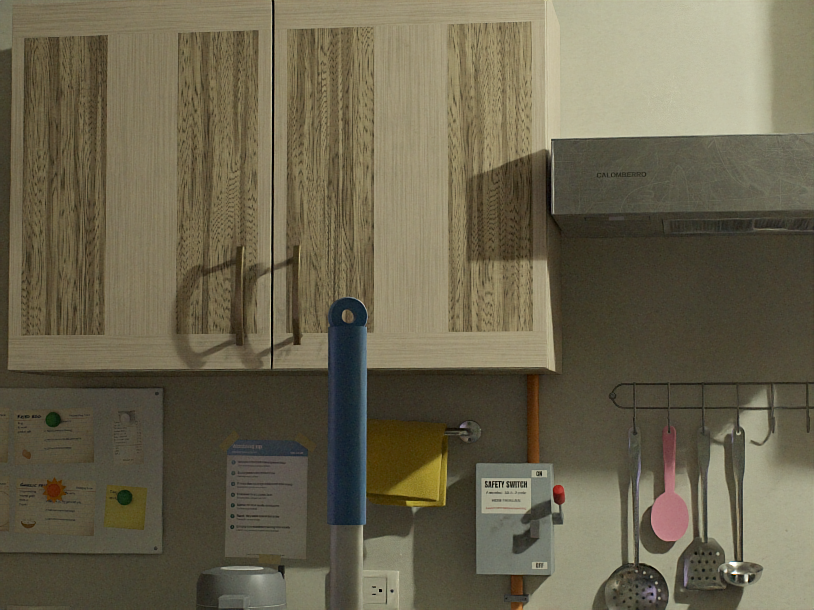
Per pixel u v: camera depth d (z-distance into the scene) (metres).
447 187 3.058
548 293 3.040
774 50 3.312
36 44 3.177
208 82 3.128
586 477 3.313
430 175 3.063
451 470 3.349
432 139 3.066
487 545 3.256
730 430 3.281
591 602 3.297
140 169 3.136
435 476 3.256
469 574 3.332
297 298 3.045
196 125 3.126
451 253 3.050
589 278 3.334
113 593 3.425
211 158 3.119
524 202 3.037
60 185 3.155
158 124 3.136
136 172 3.137
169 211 3.124
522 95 3.049
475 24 3.068
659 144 2.951
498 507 3.257
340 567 1.236
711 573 3.255
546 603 3.309
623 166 2.958
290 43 3.112
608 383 3.317
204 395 3.424
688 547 3.268
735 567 3.254
